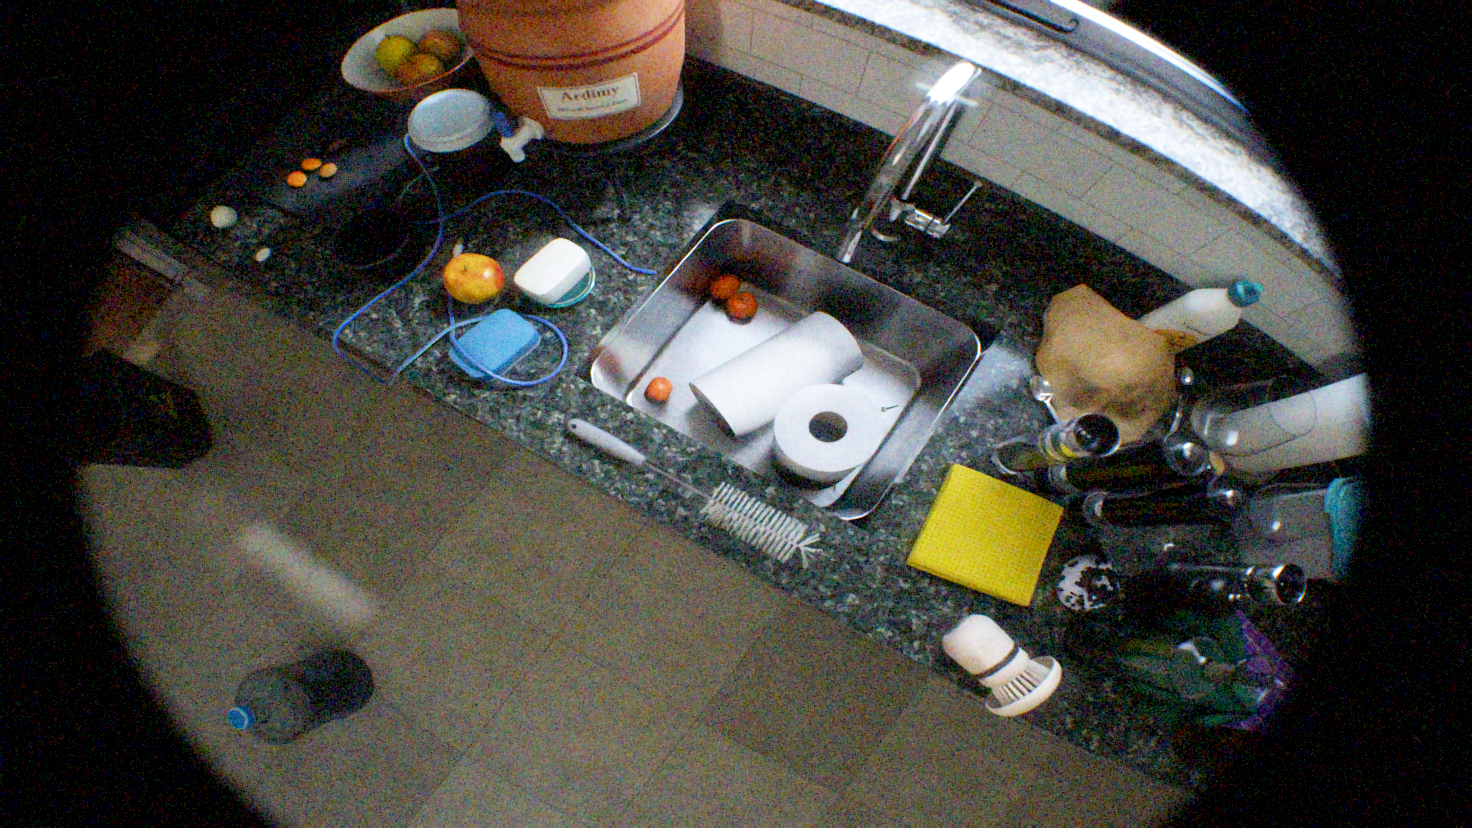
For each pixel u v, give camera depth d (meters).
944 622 0.627
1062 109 0.504
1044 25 0.494
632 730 1.415
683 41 0.547
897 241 0.742
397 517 1.543
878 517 0.656
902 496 0.662
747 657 1.463
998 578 0.626
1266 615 0.625
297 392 1.630
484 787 1.371
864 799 1.373
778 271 0.866
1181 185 0.510
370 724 1.404
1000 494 0.652
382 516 1.543
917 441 0.719
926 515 0.656
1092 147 0.532
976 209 0.696
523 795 1.368
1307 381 0.613
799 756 1.401
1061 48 0.517
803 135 0.731
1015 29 0.522
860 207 0.449
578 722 1.418
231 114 0.728
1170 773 0.579
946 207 0.722
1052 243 0.678
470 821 1.347
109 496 1.542
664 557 1.524
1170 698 0.570
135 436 1.272
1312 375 0.600
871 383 0.905
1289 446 0.562
